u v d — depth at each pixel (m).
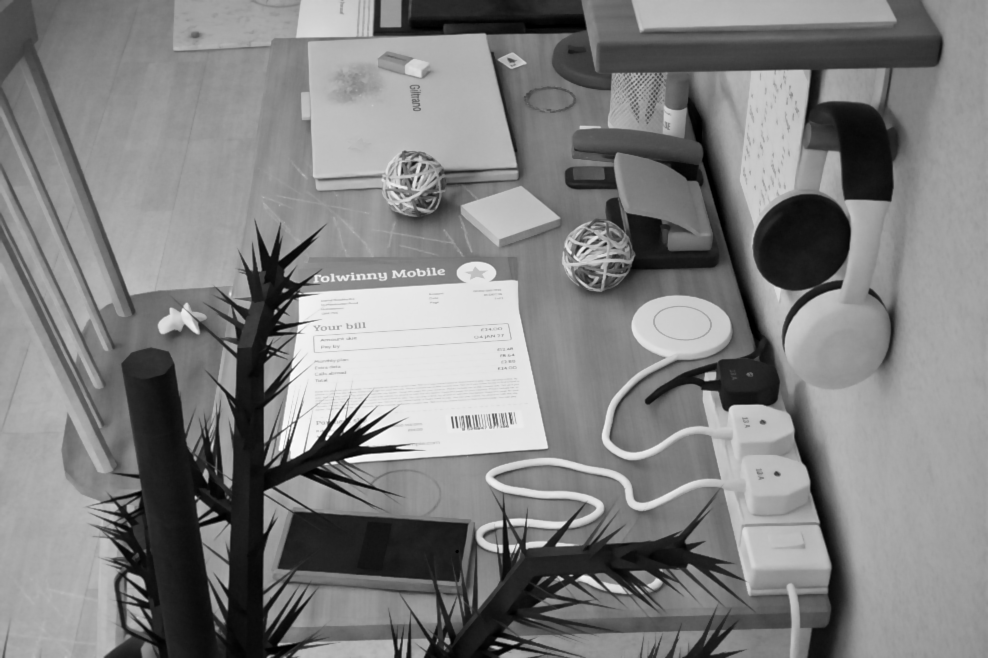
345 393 1.427
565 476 1.342
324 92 1.843
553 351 1.482
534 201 1.675
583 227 1.544
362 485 0.323
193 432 1.850
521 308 1.537
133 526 0.417
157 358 0.243
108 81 3.503
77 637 2.194
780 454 1.313
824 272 1.216
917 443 1.056
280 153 1.774
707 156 1.842
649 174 1.613
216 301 2.061
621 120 1.792
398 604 1.223
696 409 1.414
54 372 1.690
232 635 0.311
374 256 1.609
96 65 3.564
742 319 1.524
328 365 1.460
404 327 1.508
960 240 0.961
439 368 1.457
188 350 1.976
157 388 0.241
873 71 1.142
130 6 3.810
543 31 2.141
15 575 2.289
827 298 1.086
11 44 1.796
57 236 1.877
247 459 0.315
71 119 3.365
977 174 0.929
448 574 1.234
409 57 1.886
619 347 1.487
